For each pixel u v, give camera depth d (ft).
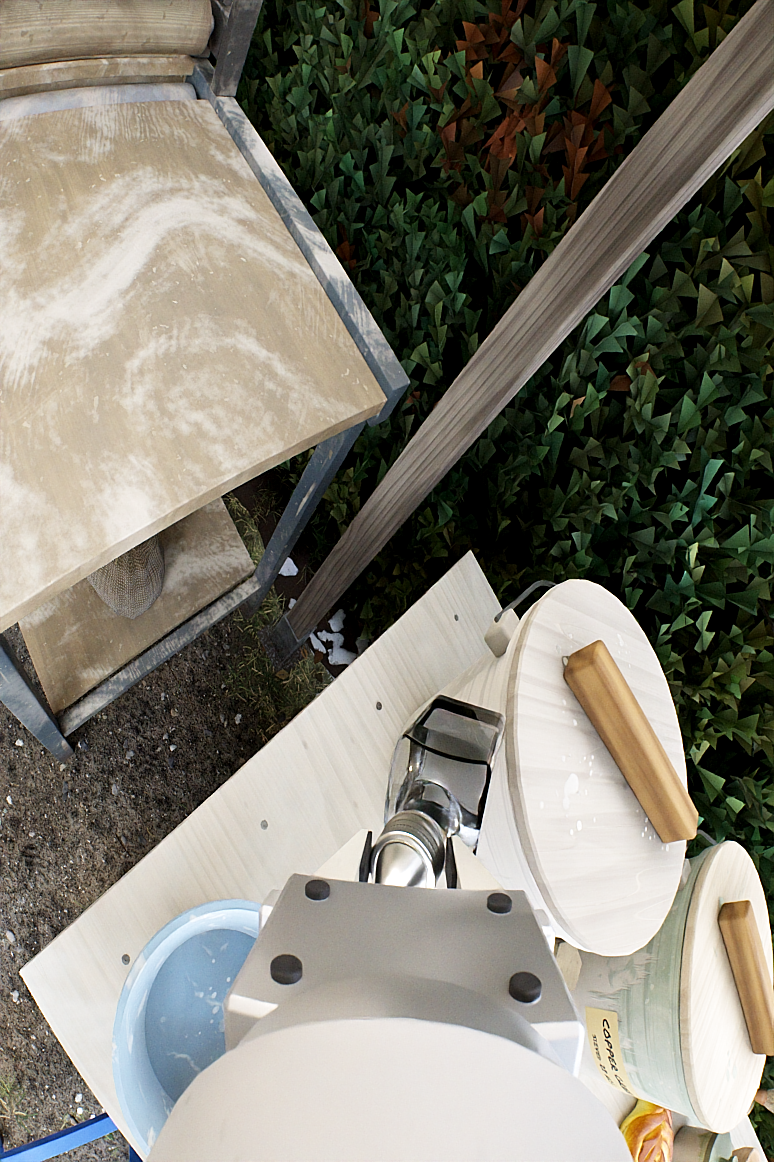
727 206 1.550
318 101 3.305
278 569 3.600
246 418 1.696
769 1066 2.675
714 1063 1.078
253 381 1.765
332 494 3.953
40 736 2.216
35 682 3.041
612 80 1.697
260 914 0.381
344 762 1.671
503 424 2.618
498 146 2.166
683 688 2.432
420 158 2.504
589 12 1.554
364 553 2.869
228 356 1.738
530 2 2.039
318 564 4.791
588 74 1.933
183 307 1.692
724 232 1.625
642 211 1.270
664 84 1.907
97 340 1.448
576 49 1.688
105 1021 0.994
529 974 0.241
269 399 1.780
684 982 1.143
